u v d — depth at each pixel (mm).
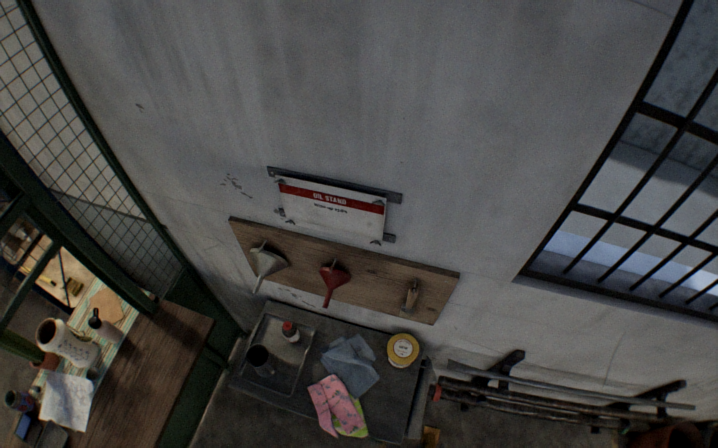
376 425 1163
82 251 905
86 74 676
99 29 556
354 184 729
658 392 1126
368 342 1360
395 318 1249
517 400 1388
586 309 836
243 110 651
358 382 1252
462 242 778
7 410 1750
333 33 472
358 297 1145
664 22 290
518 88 450
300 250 1003
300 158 718
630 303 788
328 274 983
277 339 1367
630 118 436
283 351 1336
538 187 581
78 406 1035
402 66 485
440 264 878
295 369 1292
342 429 1155
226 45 535
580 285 809
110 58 618
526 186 589
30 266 1900
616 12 312
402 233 821
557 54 389
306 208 820
